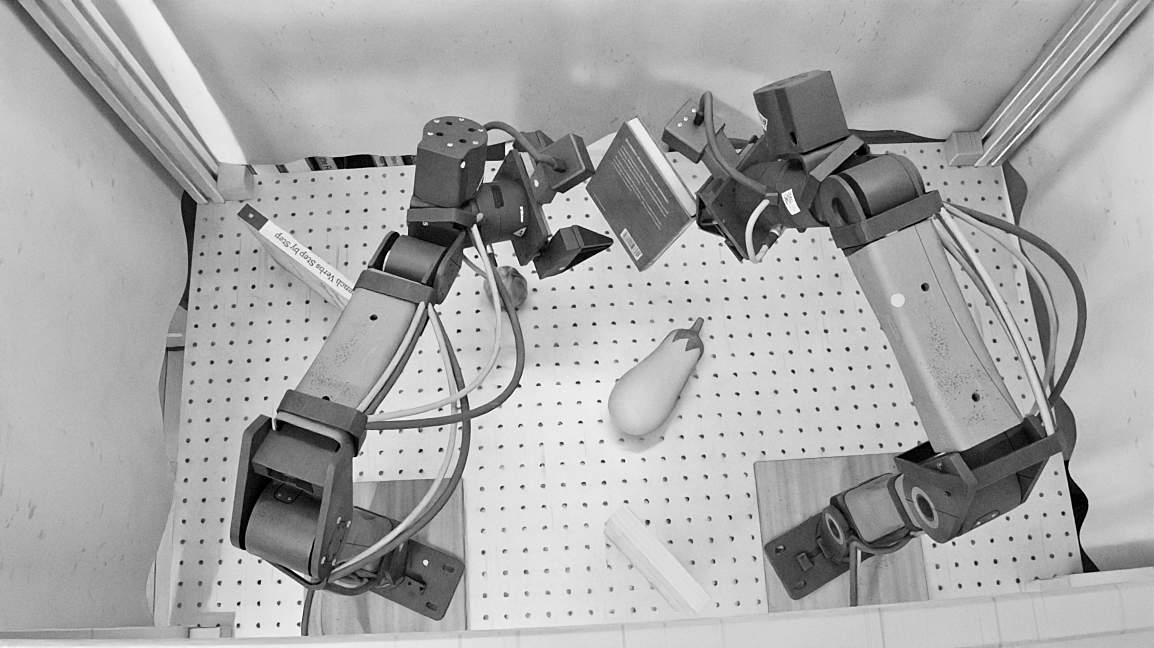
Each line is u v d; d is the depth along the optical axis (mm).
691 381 1165
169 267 1158
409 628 1059
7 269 830
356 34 1006
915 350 668
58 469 862
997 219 700
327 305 1200
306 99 1117
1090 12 953
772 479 1110
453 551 1086
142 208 1099
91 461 927
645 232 1045
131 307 1083
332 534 706
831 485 1107
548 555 1100
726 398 1158
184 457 1138
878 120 1248
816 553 1077
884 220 668
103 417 992
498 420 1151
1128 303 1002
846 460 1117
